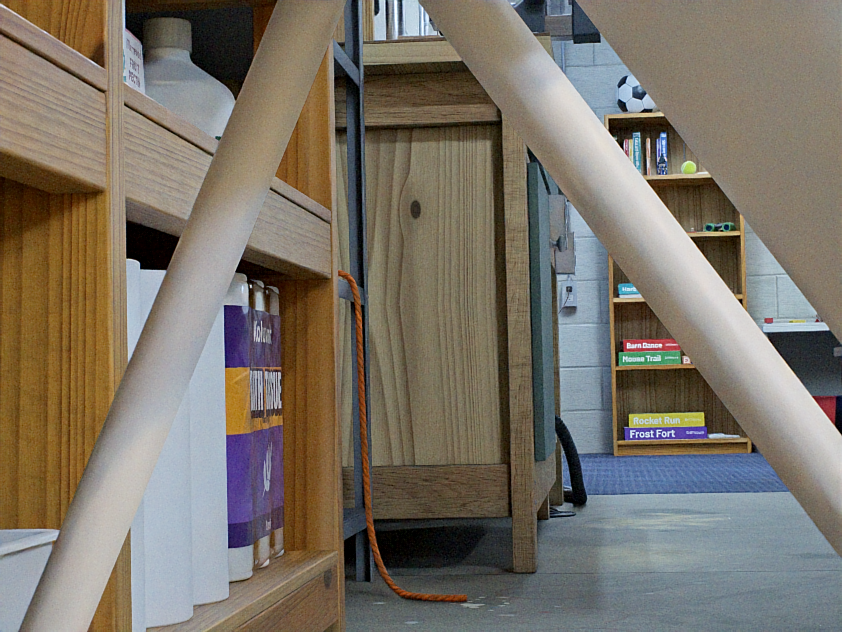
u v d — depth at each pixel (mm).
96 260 1079
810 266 88
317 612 1797
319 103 1962
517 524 2843
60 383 1078
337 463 1945
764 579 2669
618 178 485
